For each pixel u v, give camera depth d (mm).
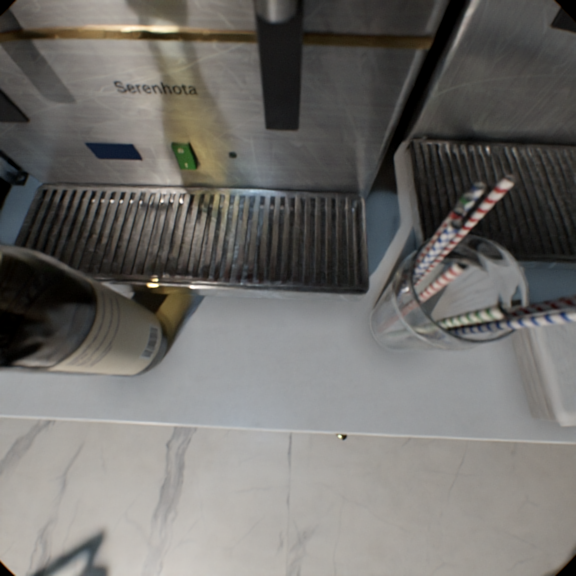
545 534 993
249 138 274
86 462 1070
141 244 350
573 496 1032
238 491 1040
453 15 281
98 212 366
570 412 273
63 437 1098
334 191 343
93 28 190
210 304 345
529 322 167
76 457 1076
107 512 1018
